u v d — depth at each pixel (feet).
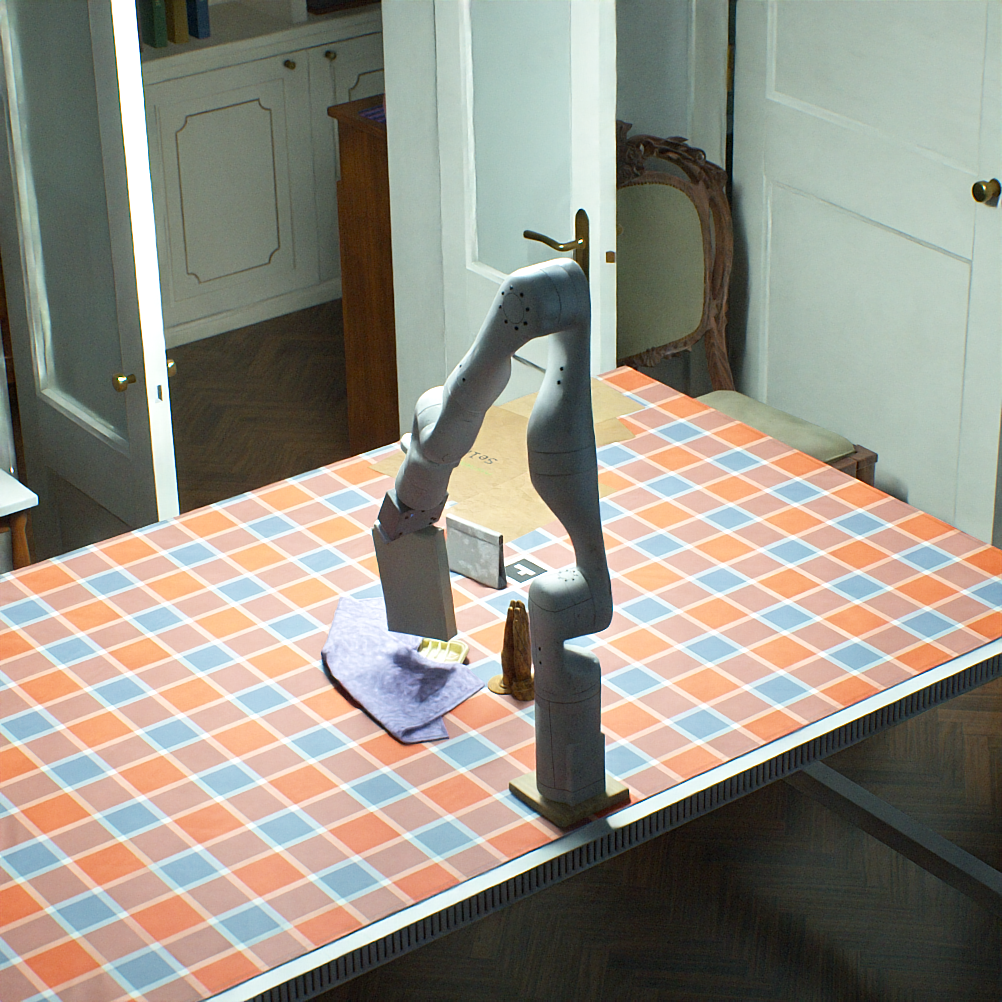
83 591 13.515
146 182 13.723
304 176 23.579
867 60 17.278
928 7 16.646
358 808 11.606
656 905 15.442
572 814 11.431
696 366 19.297
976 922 15.217
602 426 15.206
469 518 14.167
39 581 13.626
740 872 15.730
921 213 17.227
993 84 16.325
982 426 17.302
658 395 15.598
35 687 12.635
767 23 18.024
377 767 11.911
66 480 15.504
